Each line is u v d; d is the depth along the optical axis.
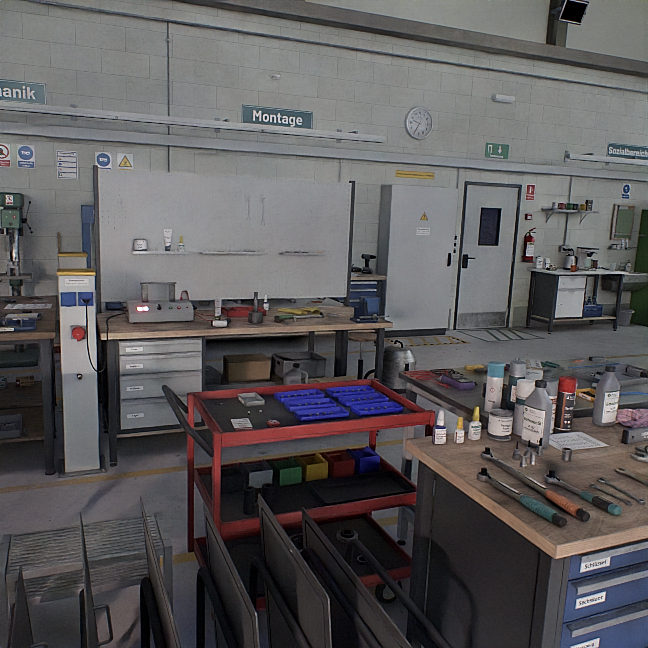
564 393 2.353
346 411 2.539
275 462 2.808
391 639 1.526
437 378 2.964
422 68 8.107
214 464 2.205
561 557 1.557
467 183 8.685
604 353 7.893
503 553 1.864
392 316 8.261
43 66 6.456
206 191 4.545
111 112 6.315
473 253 8.950
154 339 3.924
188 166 7.197
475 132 8.587
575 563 1.655
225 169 7.366
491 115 8.636
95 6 6.540
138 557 2.127
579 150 9.335
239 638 1.553
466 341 8.284
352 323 4.404
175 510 3.439
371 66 7.833
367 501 2.485
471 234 8.878
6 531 3.154
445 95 8.306
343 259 5.066
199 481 2.598
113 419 3.914
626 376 3.131
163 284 4.547
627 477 1.963
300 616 1.634
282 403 2.671
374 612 1.604
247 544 2.817
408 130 8.143
